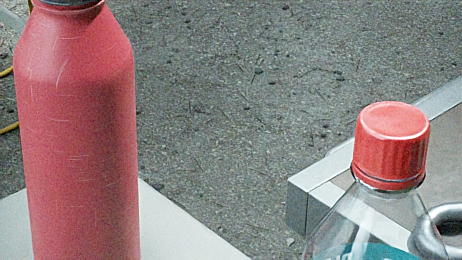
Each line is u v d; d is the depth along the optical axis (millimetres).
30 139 652
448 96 1207
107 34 626
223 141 2208
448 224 1018
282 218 2001
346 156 1106
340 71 2442
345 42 2564
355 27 2627
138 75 2420
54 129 636
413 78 2431
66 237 682
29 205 693
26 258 772
